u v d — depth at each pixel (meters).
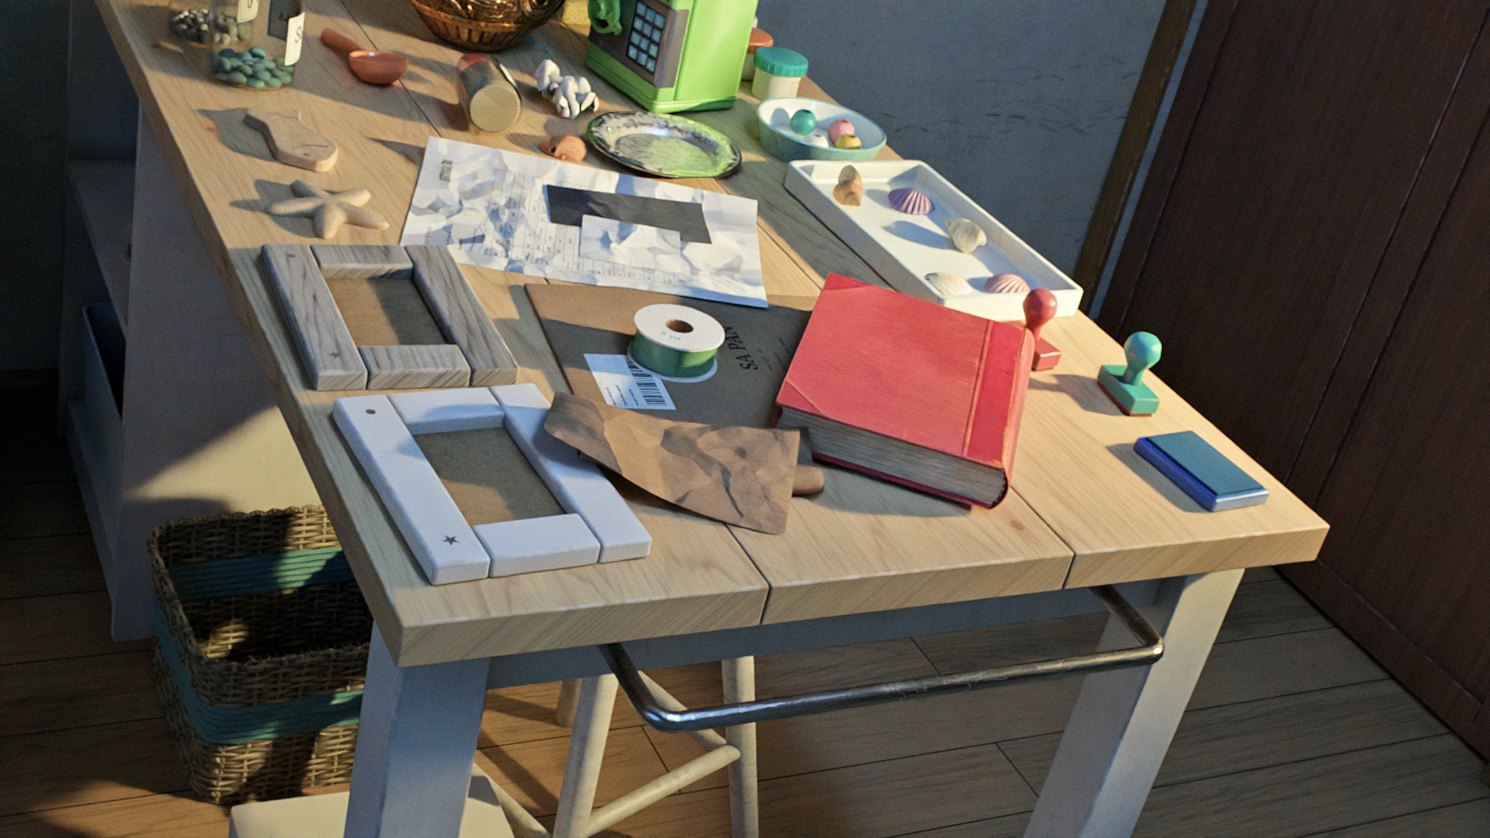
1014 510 1.281
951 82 2.836
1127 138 3.008
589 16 1.829
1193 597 1.401
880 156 1.832
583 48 1.927
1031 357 1.427
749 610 1.142
